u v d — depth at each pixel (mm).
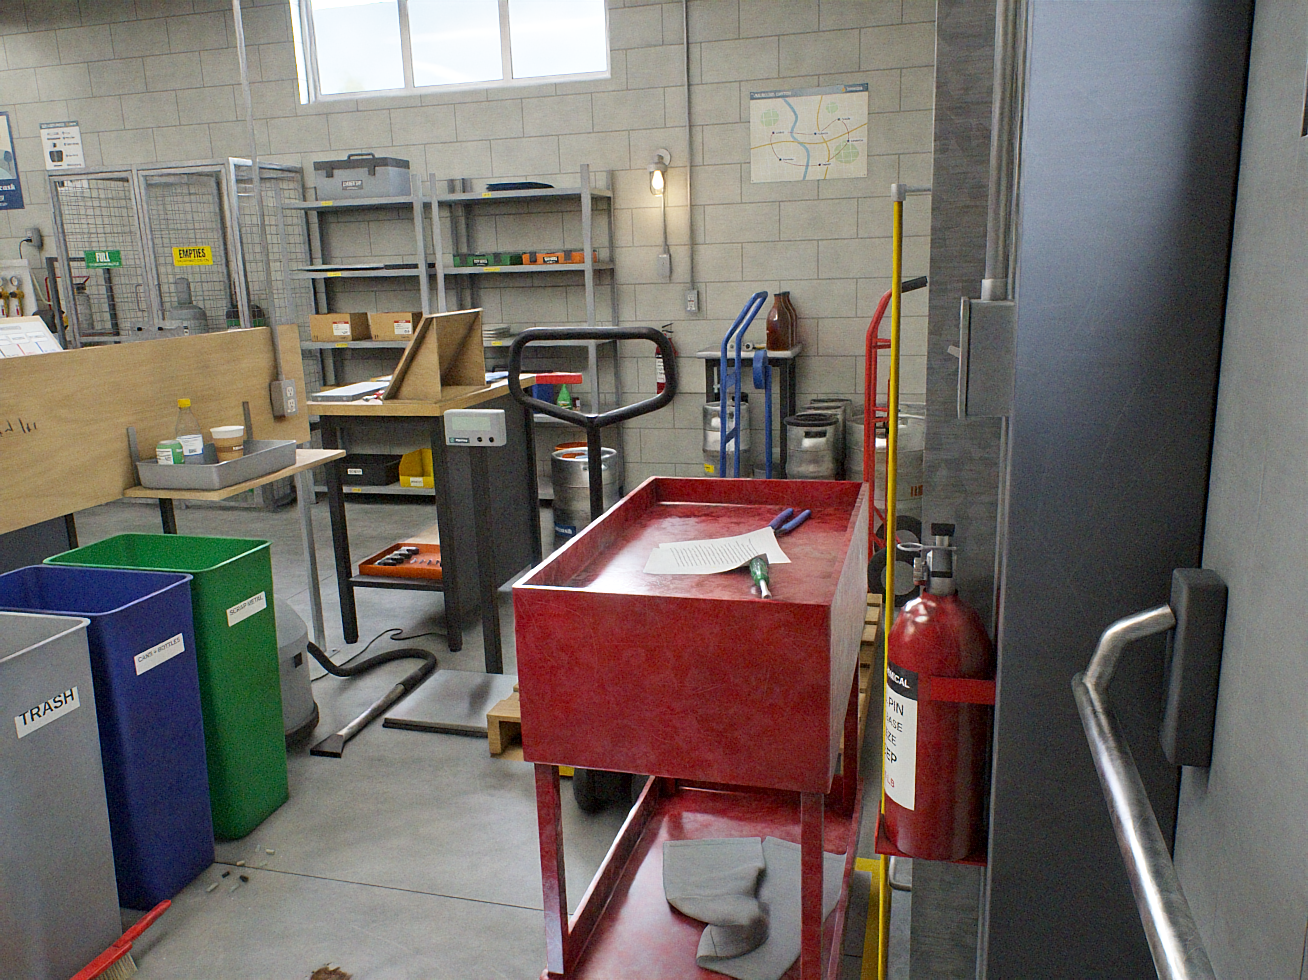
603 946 1791
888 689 1105
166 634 2184
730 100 5268
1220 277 824
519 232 5734
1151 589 895
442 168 5765
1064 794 959
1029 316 869
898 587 3904
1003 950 1012
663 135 5399
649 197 5495
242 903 2230
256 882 2305
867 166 5167
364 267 5606
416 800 2635
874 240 5242
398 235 5931
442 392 3620
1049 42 818
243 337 3147
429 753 2886
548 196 5333
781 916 1848
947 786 1075
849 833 2113
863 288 5312
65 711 1934
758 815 2192
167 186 6259
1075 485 891
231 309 5593
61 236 5760
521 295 5818
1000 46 927
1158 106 808
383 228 5946
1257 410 741
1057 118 829
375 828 2510
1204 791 850
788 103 5194
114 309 6539
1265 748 701
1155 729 922
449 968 2002
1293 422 666
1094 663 855
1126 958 980
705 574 1671
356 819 2554
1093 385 869
